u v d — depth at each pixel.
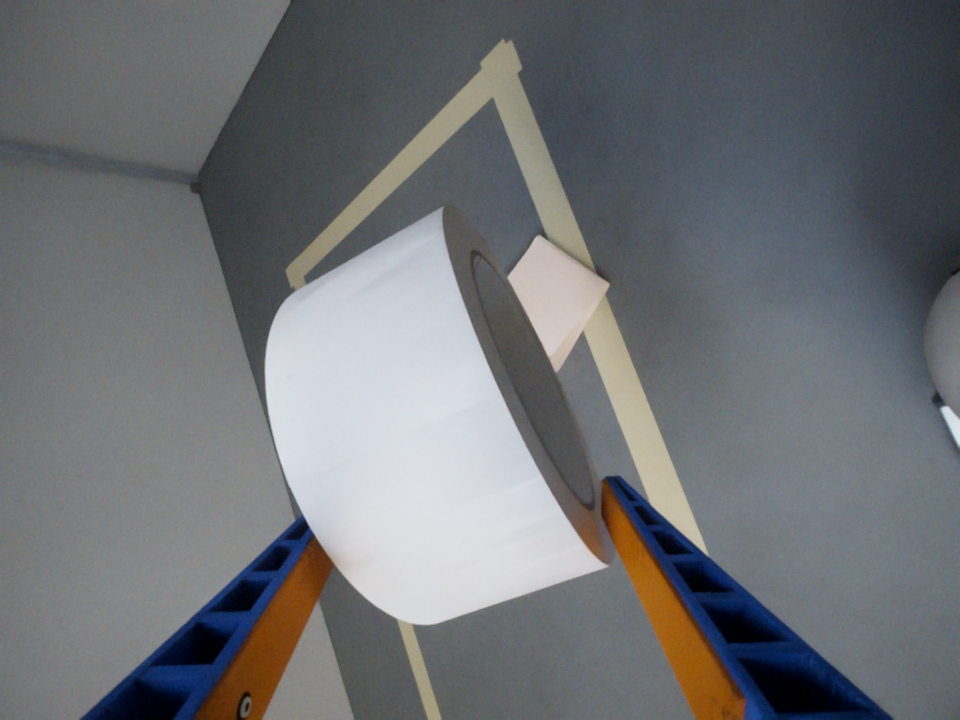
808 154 0.368
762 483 0.419
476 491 0.086
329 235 0.783
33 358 0.773
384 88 0.656
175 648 0.068
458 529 0.089
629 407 0.488
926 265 0.334
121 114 0.858
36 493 0.722
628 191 0.460
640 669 0.520
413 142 0.634
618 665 0.538
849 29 0.343
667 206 0.439
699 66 0.407
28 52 0.704
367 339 0.092
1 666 0.641
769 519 0.419
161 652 0.066
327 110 0.743
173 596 0.800
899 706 0.377
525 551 0.092
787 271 0.386
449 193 0.606
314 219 0.805
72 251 0.863
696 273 0.431
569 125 0.490
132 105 0.848
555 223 0.515
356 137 0.707
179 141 0.964
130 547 0.781
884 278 0.349
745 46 0.385
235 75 0.861
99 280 0.879
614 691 0.545
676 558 0.083
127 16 0.703
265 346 0.976
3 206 0.812
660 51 0.426
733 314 0.416
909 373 0.347
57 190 0.878
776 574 0.421
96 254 0.889
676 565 0.083
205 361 0.967
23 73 0.730
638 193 0.454
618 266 0.476
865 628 0.384
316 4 0.726
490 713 0.685
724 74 0.396
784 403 0.400
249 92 0.885
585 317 0.493
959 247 0.322
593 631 0.553
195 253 1.028
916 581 0.360
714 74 0.401
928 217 0.330
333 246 0.780
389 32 0.636
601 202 0.479
